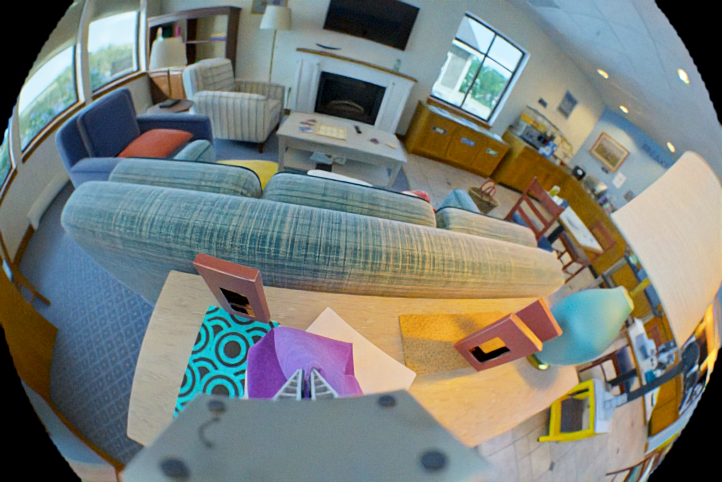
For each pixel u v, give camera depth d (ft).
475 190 7.513
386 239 1.443
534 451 2.457
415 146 9.448
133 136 2.963
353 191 1.680
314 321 1.173
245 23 5.838
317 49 7.279
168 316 0.906
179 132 3.265
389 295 1.570
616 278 6.840
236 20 5.477
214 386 0.783
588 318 0.926
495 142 9.225
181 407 0.643
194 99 4.666
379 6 5.831
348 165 6.578
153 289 1.581
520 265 1.760
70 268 2.067
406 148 10.309
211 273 0.715
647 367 1.672
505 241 2.028
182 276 1.085
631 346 2.037
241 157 6.170
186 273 1.111
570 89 7.766
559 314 1.156
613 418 2.776
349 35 6.924
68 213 0.733
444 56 7.613
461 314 1.492
